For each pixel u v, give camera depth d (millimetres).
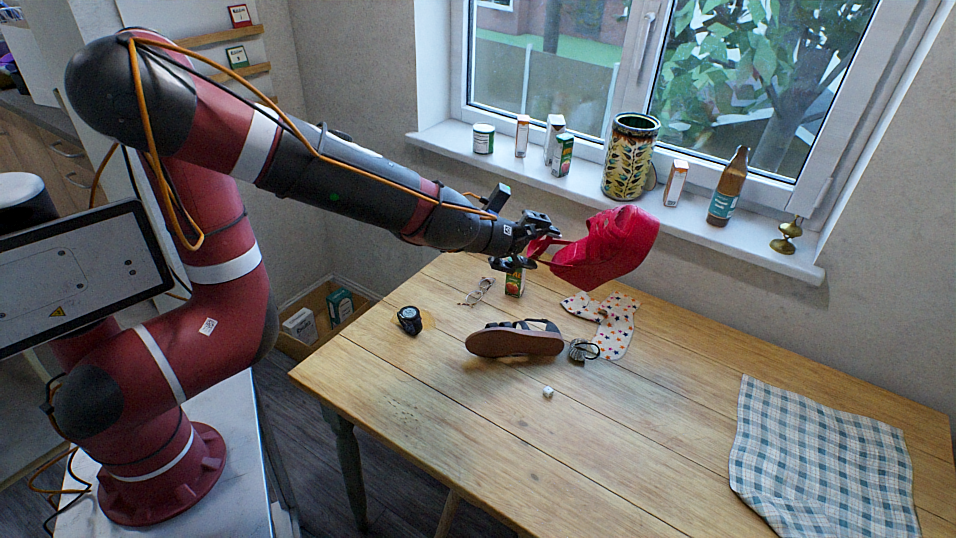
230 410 1088
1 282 630
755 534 941
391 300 1387
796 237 1320
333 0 1616
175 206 685
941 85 945
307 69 1834
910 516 987
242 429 1054
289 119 581
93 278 704
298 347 2072
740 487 1012
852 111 1159
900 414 1186
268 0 1667
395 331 1295
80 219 662
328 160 587
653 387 1203
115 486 902
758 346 1335
